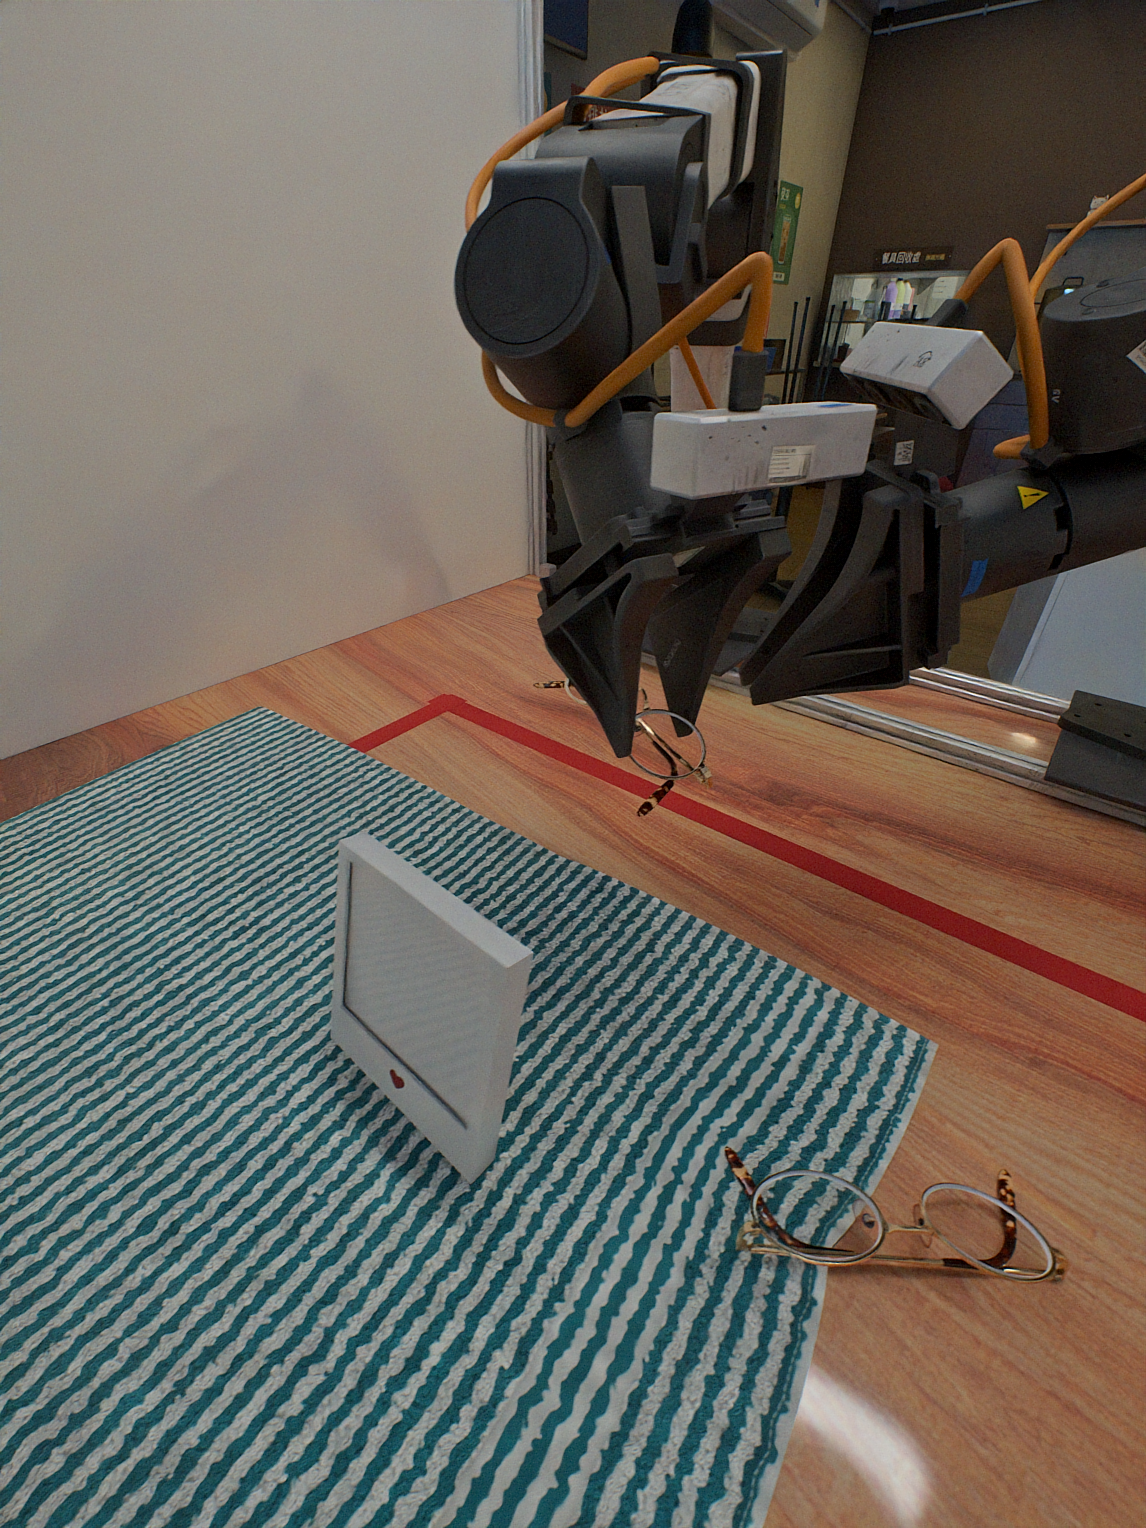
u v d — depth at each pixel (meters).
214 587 0.662
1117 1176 0.305
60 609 0.568
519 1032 0.357
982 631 2.976
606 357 0.266
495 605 0.909
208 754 0.579
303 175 0.596
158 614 0.630
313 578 0.743
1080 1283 0.270
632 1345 0.248
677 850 0.489
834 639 0.352
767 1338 0.251
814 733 0.634
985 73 4.074
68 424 0.529
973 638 2.906
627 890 0.448
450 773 0.568
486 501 0.903
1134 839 0.509
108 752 0.587
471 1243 0.275
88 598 0.582
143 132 0.503
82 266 0.503
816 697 0.652
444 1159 0.302
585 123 0.317
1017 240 4.297
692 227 0.292
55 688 0.586
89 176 0.489
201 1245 0.273
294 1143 0.307
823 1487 0.222
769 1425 0.231
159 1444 0.225
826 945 0.416
